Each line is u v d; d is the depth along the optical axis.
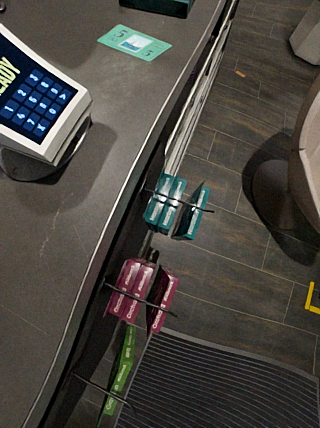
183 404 0.840
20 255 0.164
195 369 0.890
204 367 0.892
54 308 0.152
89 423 0.817
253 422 0.820
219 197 1.144
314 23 1.364
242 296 0.999
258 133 1.273
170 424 0.815
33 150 0.136
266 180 1.146
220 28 0.628
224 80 1.413
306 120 0.473
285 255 1.055
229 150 1.228
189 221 0.292
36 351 0.141
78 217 0.174
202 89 0.789
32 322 0.148
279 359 0.896
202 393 0.853
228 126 1.280
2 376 0.136
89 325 0.259
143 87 0.216
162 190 0.330
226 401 0.841
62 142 0.159
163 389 0.859
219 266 1.043
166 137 0.476
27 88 0.127
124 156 0.190
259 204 1.113
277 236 1.085
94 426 0.814
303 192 0.653
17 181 0.184
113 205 0.177
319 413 0.838
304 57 1.509
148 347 0.924
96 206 0.177
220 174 1.182
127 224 0.287
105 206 0.177
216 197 1.144
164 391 0.856
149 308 0.325
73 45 0.245
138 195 0.290
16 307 0.151
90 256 0.165
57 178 0.184
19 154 0.187
